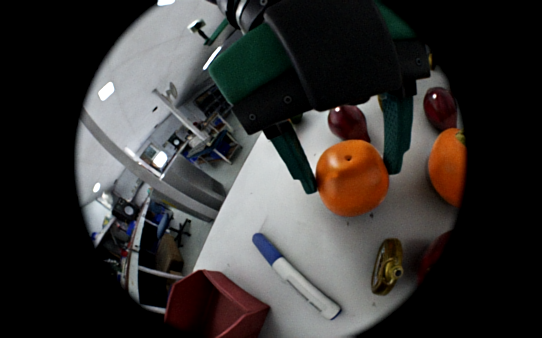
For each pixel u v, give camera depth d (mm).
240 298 84
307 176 98
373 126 155
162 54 1070
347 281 68
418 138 94
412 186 79
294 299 78
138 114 1828
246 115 61
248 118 62
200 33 409
